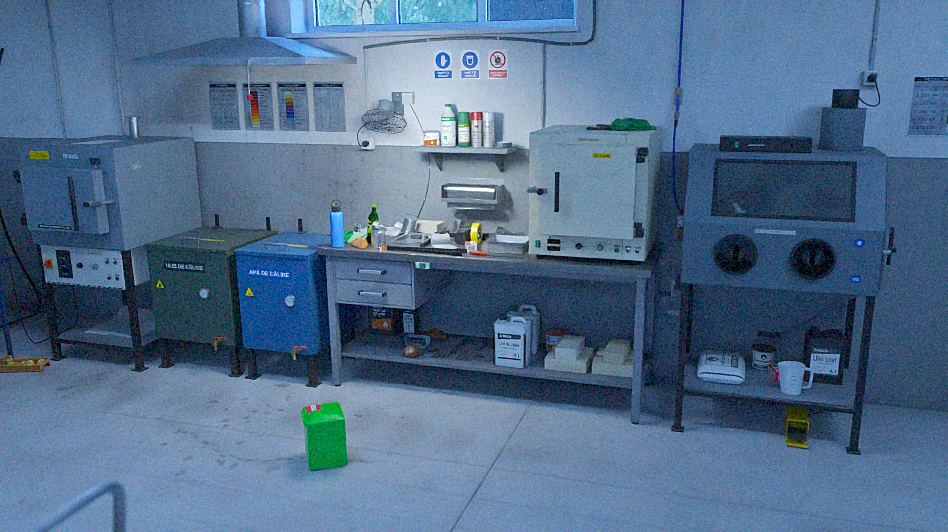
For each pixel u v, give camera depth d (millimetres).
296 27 5006
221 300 4757
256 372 4852
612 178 3854
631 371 4253
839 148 3838
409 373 4885
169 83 5328
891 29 3928
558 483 3581
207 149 5354
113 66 5438
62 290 6064
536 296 4851
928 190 4042
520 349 4381
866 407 4331
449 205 4767
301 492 3530
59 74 5598
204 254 4718
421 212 4963
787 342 4441
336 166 5076
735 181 4267
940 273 4114
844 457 3787
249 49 4495
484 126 4589
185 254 4762
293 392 4618
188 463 3801
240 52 4477
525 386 4667
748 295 3891
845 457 3786
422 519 3308
